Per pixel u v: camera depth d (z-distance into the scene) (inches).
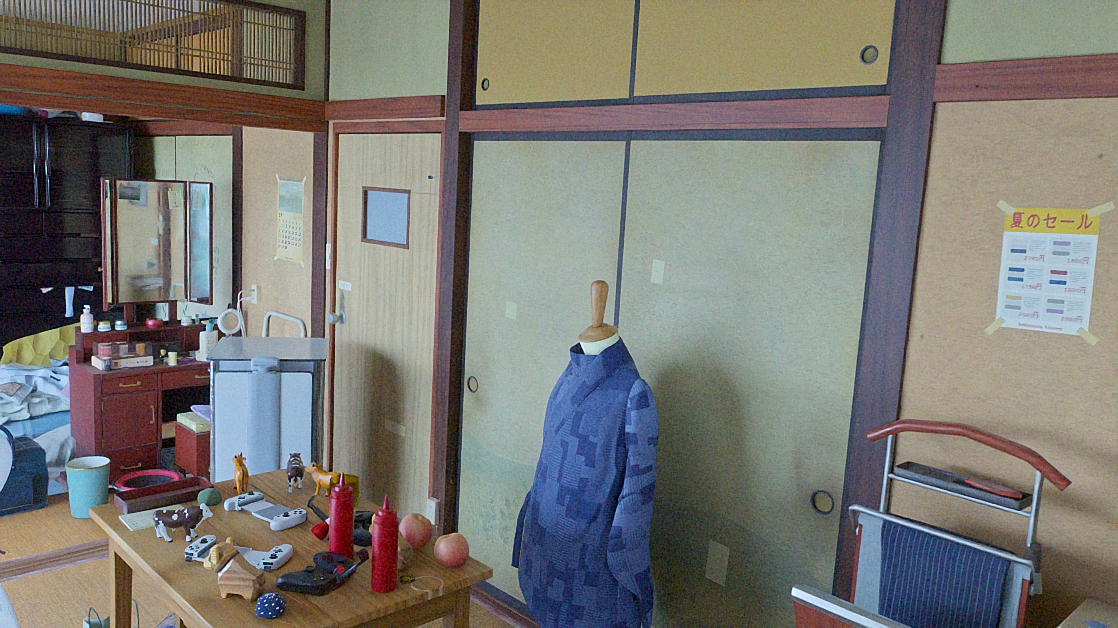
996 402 76.01
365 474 153.57
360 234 149.93
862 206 84.25
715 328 97.64
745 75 92.83
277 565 75.77
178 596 70.73
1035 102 72.34
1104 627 59.65
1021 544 75.24
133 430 164.53
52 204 202.65
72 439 176.20
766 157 91.59
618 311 108.03
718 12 94.81
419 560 79.50
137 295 175.02
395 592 73.16
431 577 76.25
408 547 77.14
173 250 178.66
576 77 112.75
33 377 190.95
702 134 97.26
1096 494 70.86
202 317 202.47
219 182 191.10
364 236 149.34
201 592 71.31
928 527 72.48
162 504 88.32
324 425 162.85
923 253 79.83
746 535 96.32
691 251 99.40
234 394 125.21
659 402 104.20
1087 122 69.71
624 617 92.02
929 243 79.37
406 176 138.92
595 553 90.65
